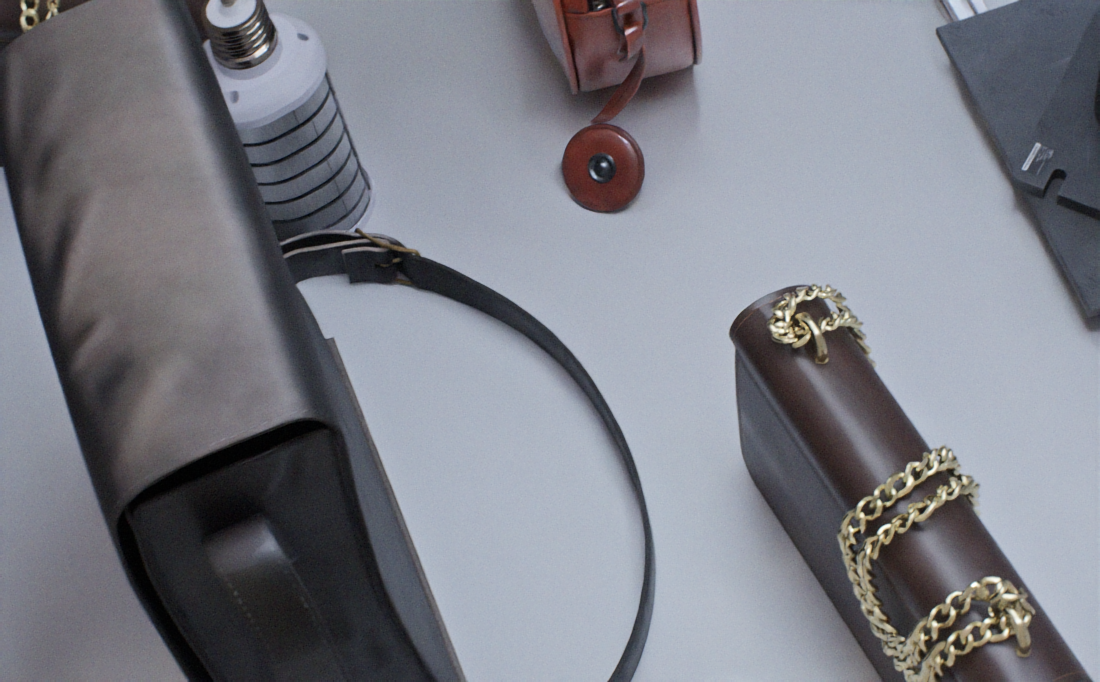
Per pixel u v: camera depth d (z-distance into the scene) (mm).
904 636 941
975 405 1092
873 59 1218
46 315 831
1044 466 1068
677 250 1168
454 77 1253
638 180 1172
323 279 1191
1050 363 1098
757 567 1062
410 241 1196
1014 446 1077
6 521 1137
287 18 1110
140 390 787
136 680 1077
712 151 1199
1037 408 1086
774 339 954
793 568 1059
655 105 1222
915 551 898
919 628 882
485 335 1156
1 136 885
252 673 906
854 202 1168
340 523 849
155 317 801
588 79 1157
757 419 1014
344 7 1295
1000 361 1103
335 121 1138
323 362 1040
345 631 908
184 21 895
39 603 1108
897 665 938
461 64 1258
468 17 1276
